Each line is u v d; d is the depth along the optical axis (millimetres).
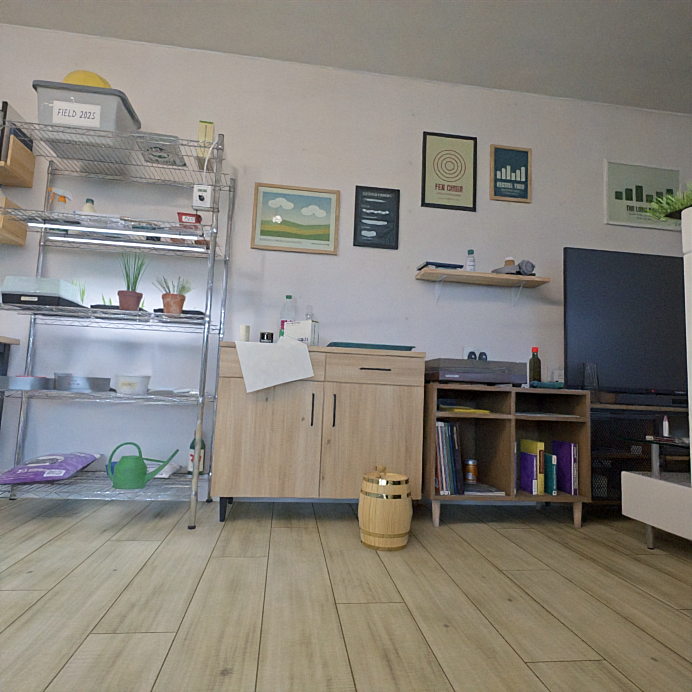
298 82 2558
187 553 1555
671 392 2420
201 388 1871
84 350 2276
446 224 2591
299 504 2277
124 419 2269
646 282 2465
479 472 2354
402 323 2502
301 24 2291
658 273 2480
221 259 2371
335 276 2478
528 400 2492
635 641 1110
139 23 2330
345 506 2278
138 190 2386
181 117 2453
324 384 1998
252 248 2430
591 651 1057
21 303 1854
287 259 2453
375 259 2517
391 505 1665
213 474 1899
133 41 2453
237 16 2259
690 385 479
